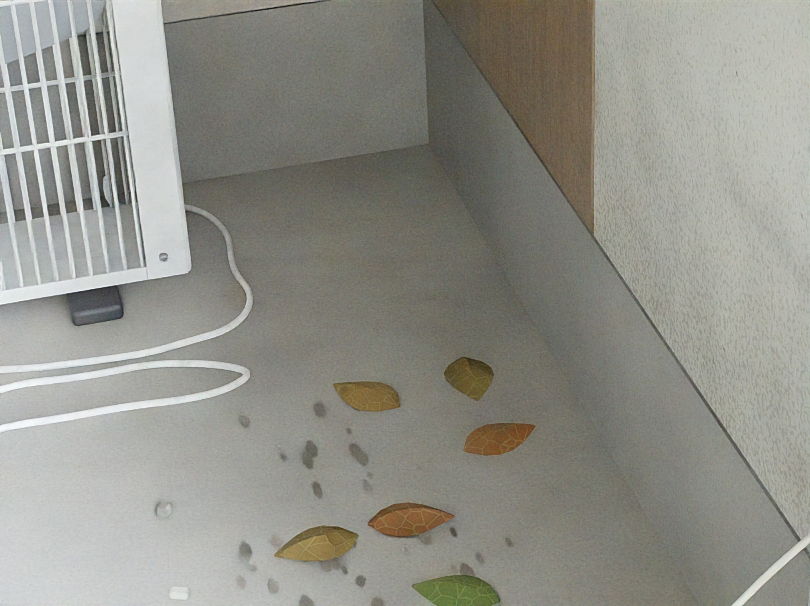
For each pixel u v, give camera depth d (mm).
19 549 1332
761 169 1034
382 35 1725
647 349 1270
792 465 1063
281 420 1444
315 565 1305
